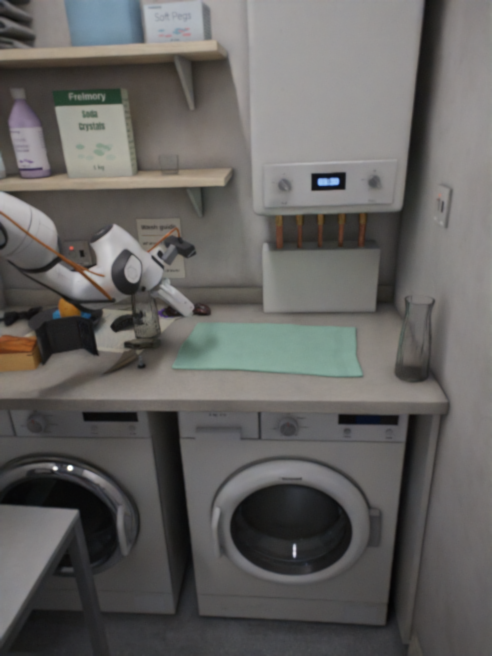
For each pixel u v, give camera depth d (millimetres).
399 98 1170
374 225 1583
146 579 1542
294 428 1232
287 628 1563
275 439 1284
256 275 1685
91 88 1481
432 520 1248
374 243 1562
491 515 894
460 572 1057
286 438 1272
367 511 1319
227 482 1341
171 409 1170
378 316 1561
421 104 1333
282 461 1290
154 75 1452
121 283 1075
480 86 938
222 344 1409
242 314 1623
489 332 892
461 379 1033
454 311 1072
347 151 1227
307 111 1196
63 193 1620
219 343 1416
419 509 1293
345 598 1506
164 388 1204
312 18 1118
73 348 1418
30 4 1405
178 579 1653
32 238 874
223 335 1466
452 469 1094
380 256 1623
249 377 1237
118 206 1623
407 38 1120
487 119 905
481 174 929
